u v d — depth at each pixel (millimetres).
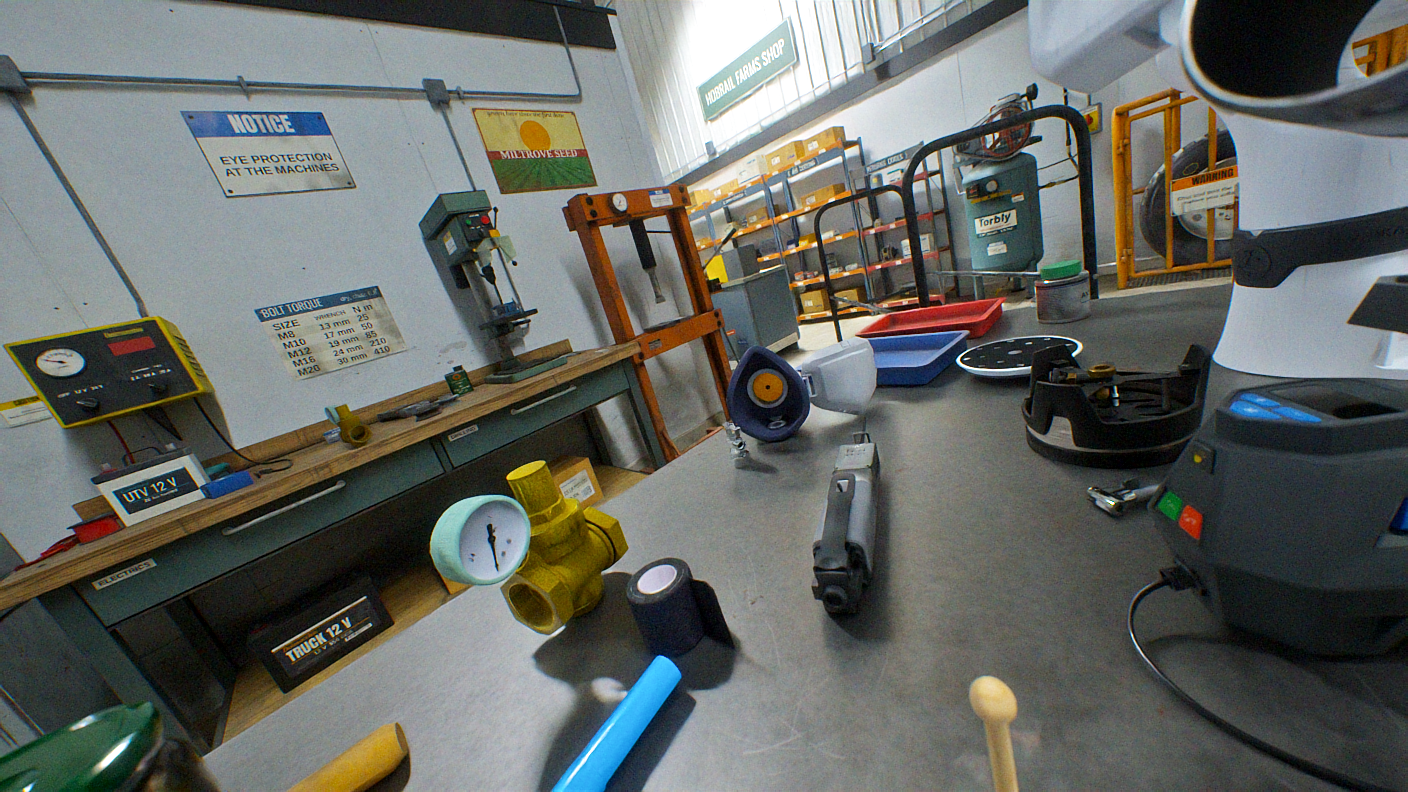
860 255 5610
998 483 412
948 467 459
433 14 2146
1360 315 198
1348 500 184
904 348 863
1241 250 455
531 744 292
